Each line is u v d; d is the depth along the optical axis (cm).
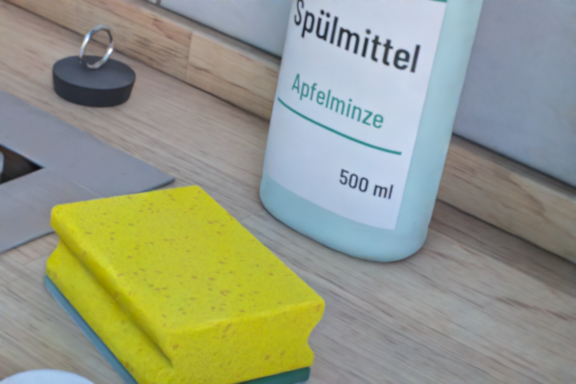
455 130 65.5
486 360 54.6
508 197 63.9
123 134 66.8
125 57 75.2
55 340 50.7
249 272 50.3
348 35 56.2
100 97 68.6
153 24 73.5
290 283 50.1
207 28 72.6
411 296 58.0
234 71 71.2
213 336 47.2
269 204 61.6
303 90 58.4
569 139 62.1
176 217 52.9
